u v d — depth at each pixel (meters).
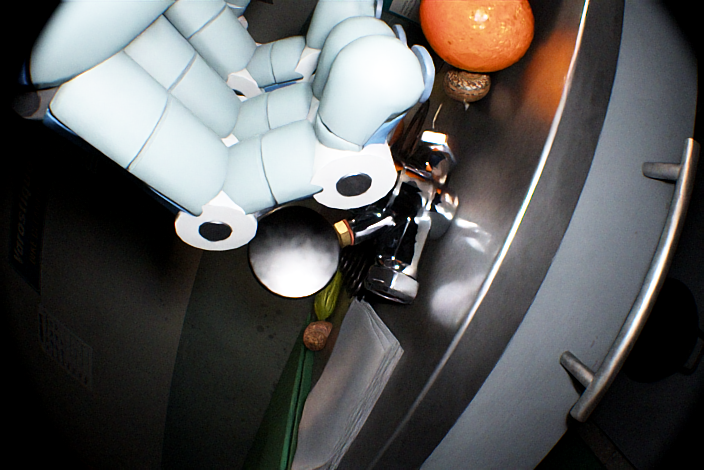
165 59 0.082
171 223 0.717
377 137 0.087
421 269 0.231
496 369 0.173
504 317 0.147
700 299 0.445
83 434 0.825
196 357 0.780
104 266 0.721
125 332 0.757
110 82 0.054
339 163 0.087
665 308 0.533
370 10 0.105
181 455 0.846
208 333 0.770
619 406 0.555
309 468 0.201
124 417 0.811
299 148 0.089
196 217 0.092
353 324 0.302
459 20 0.164
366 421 0.197
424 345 0.174
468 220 0.189
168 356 0.776
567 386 0.182
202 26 0.102
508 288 0.145
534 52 0.176
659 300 0.561
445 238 0.212
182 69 0.089
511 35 0.163
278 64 0.123
